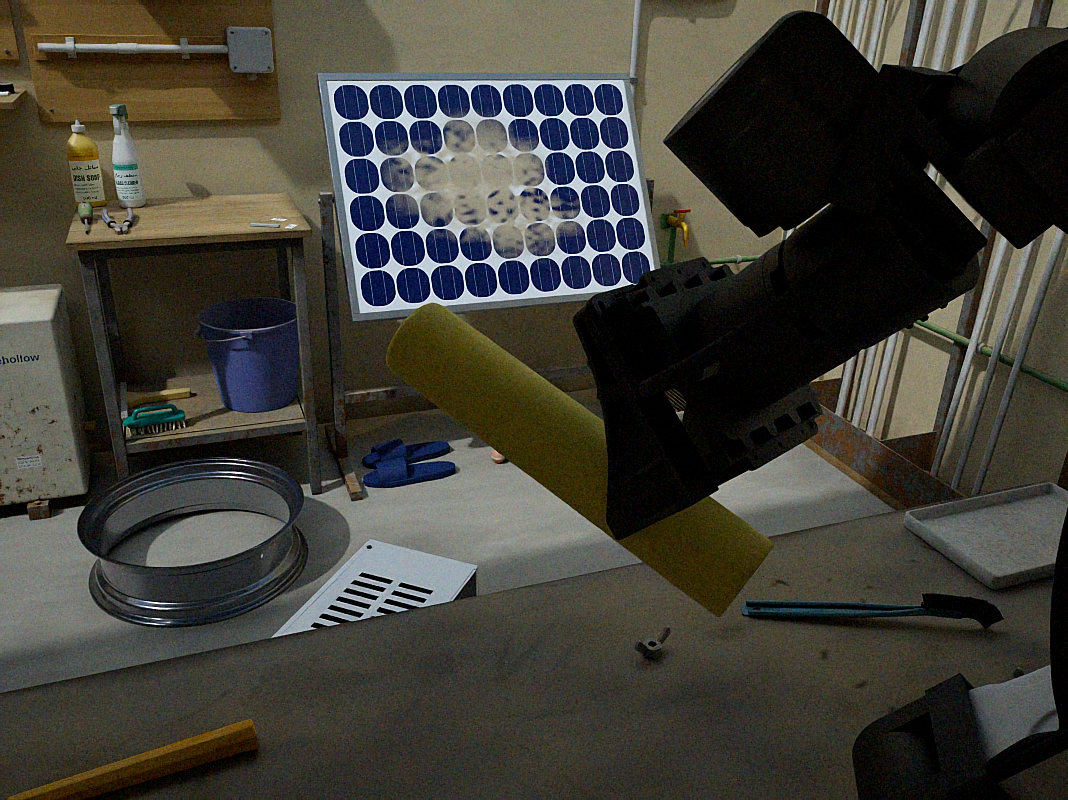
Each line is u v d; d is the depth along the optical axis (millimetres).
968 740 424
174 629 2003
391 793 600
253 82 2464
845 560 866
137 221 2243
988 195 305
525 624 764
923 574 849
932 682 715
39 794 573
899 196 329
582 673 711
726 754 640
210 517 2421
